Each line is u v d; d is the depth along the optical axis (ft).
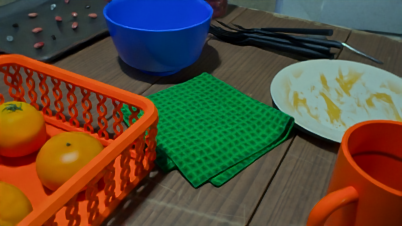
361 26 2.815
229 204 1.107
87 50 1.886
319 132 1.300
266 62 1.836
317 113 1.450
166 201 1.110
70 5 2.347
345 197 0.788
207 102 1.473
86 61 1.793
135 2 1.794
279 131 1.327
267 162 1.257
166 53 1.520
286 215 1.081
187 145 1.263
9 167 1.189
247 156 1.252
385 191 0.747
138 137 1.016
